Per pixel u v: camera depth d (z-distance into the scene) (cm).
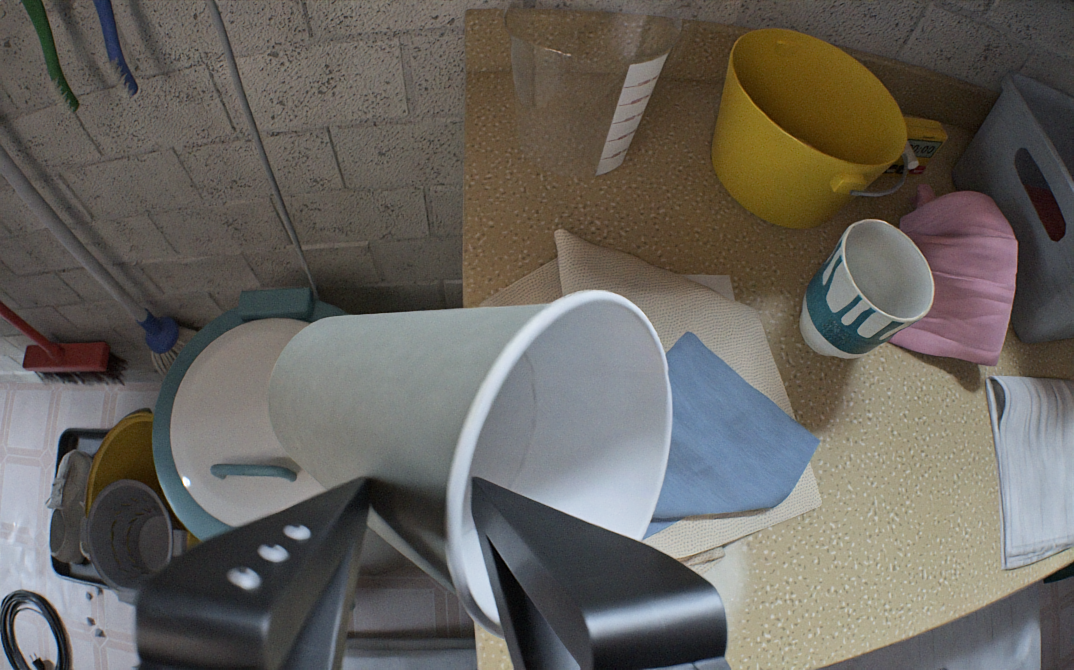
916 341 42.9
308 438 16.1
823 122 48.9
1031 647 44.5
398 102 57.0
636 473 17.9
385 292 94.1
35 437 115.1
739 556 36.0
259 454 61.4
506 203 45.9
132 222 68.3
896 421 40.7
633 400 17.8
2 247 65.9
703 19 48.5
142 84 47.2
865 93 43.4
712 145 48.7
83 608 99.8
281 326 68.5
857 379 41.9
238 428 62.3
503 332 12.8
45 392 120.5
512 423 20.4
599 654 6.6
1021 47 44.6
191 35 43.3
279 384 18.0
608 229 45.5
